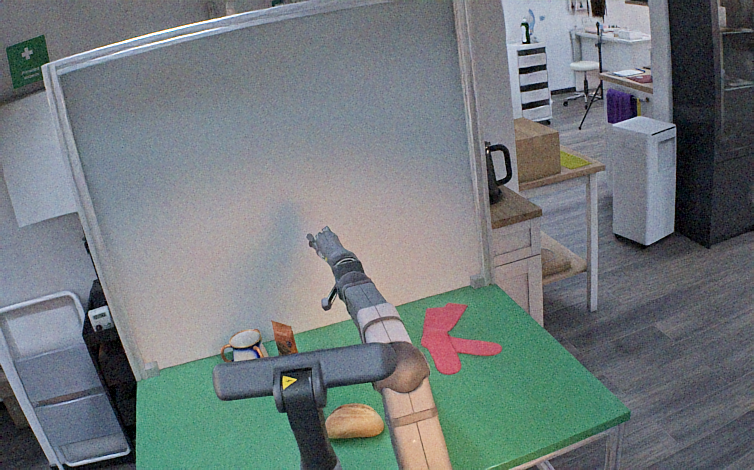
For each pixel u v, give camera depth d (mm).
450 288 2247
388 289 2173
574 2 7376
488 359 1853
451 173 2091
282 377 697
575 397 1638
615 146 3772
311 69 1836
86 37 2056
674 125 3624
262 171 1900
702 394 2573
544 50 6277
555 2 7310
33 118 1958
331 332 2105
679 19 3411
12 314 2305
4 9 1905
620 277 3597
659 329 3075
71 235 2287
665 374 2752
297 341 2081
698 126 3542
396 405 1043
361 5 1772
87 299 2393
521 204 2413
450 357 1884
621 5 7589
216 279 1974
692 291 3334
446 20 1902
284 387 688
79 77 1633
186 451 1637
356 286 1334
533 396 1671
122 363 2109
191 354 2037
